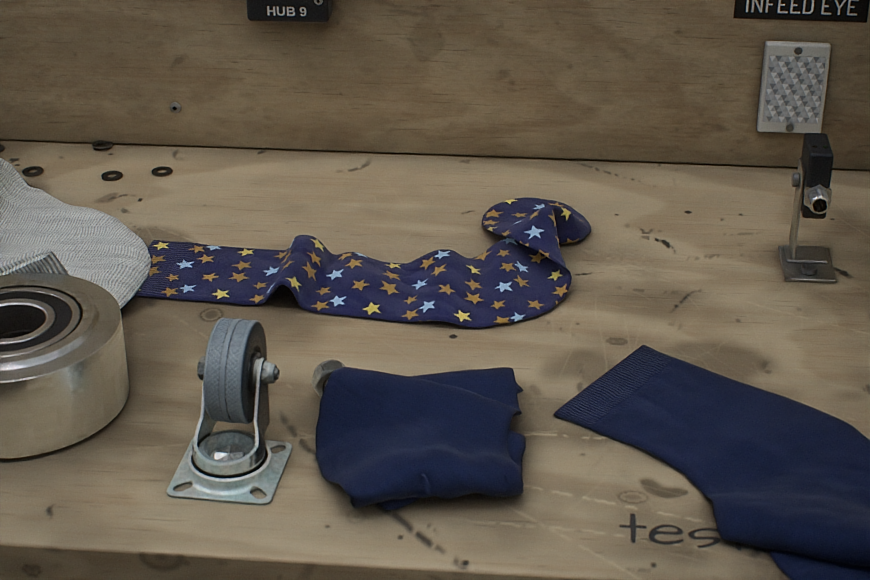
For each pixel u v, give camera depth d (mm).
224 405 743
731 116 1052
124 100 1088
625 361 848
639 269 943
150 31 1061
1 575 726
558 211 953
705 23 1023
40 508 739
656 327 883
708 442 780
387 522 730
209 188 1043
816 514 704
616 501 743
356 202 1024
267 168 1070
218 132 1093
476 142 1079
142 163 1078
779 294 916
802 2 1010
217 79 1074
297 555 709
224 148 1099
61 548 715
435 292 900
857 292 917
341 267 933
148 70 1075
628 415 802
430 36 1045
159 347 866
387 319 889
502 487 733
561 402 817
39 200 1009
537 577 698
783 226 992
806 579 689
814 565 696
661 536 720
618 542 716
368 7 1039
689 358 854
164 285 922
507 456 753
